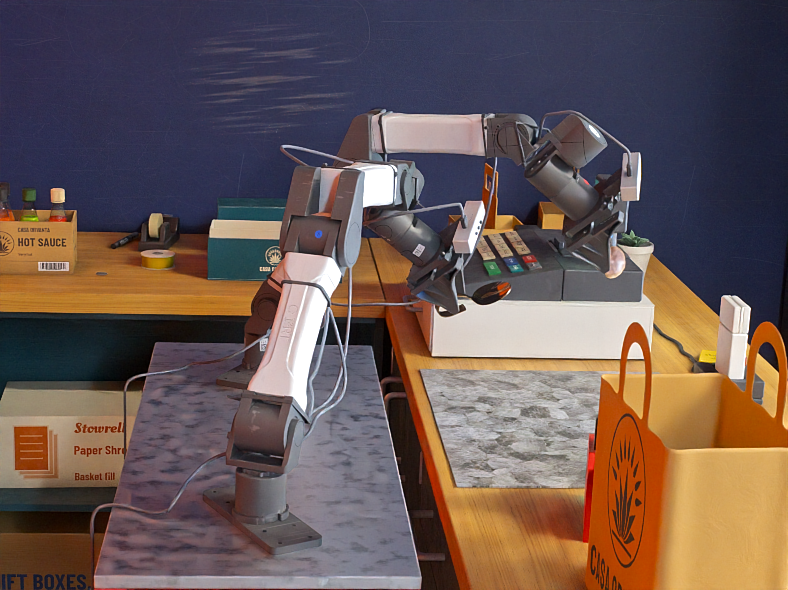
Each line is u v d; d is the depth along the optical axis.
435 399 2.464
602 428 1.749
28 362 3.637
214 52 3.519
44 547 3.263
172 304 3.054
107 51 3.500
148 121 3.547
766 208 3.717
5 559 3.263
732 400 1.750
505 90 3.595
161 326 3.640
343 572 1.765
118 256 3.348
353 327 3.678
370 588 1.760
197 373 2.471
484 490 2.100
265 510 1.864
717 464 1.534
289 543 1.814
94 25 3.483
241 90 3.546
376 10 3.525
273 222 3.246
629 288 2.702
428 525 2.428
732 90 3.637
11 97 3.509
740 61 3.621
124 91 3.525
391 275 3.277
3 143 3.533
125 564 1.763
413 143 2.309
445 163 3.627
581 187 2.276
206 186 3.595
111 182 3.575
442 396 2.481
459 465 2.180
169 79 3.527
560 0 3.552
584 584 1.822
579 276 2.689
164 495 1.968
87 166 3.562
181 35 3.504
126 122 3.543
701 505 1.543
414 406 2.481
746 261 3.746
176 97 3.538
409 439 2.757
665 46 3.598
